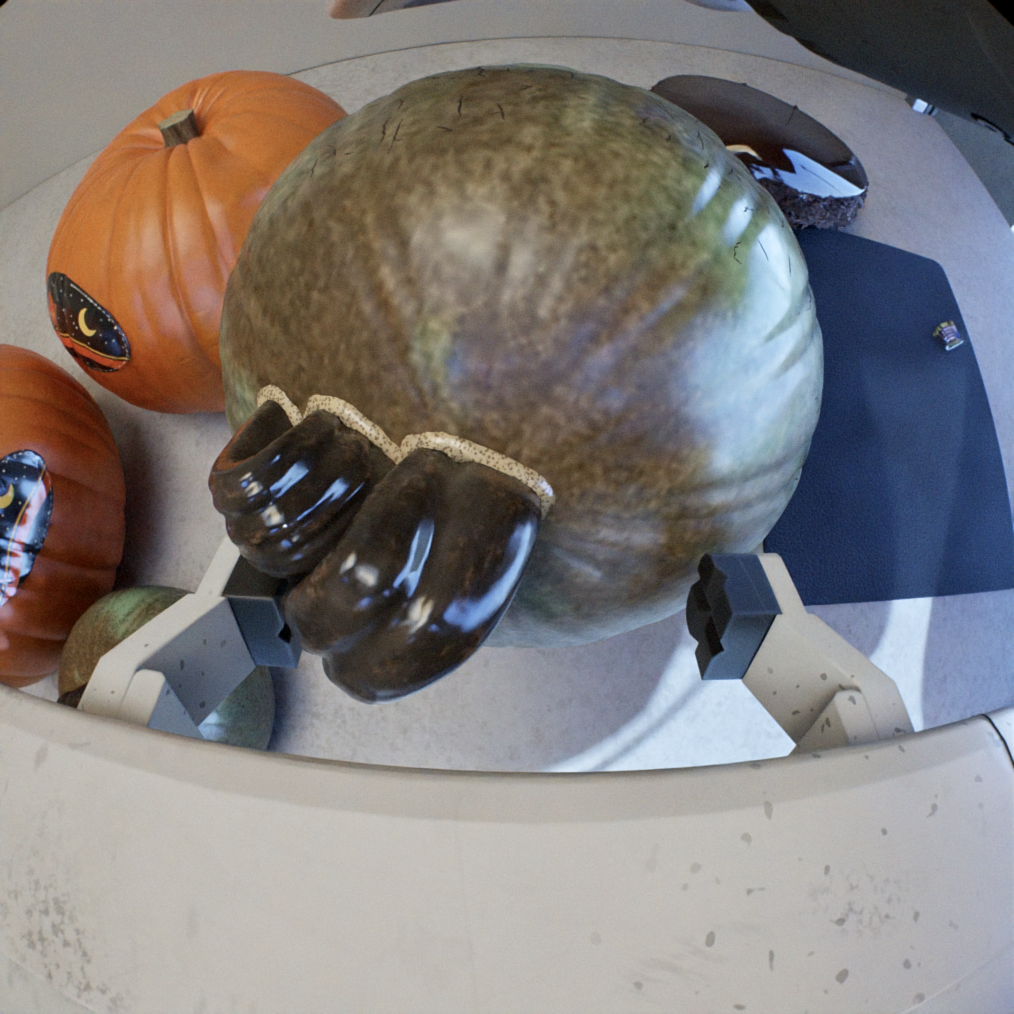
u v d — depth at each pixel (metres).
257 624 0.088
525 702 0.375
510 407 0.082
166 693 0.068
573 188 0.072
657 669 0.377
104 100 0.463
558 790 0.054
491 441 0.085
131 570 0.402
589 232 0.073
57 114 0.439
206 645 0.082
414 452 0.085
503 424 0.083
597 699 0.373
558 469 0.087
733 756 0.360
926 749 0.053
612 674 0.377
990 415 0.411
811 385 0.094
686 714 0.369
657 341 0.078
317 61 0.539
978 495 0.393
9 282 0.496
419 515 0.072
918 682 0.363
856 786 0.051
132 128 0.266
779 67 0.543
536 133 0.072
